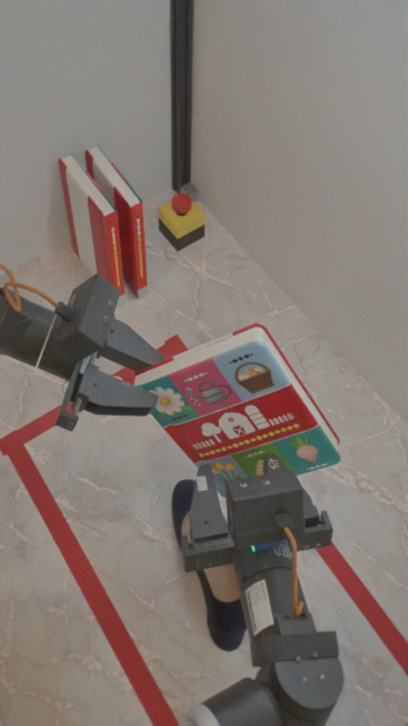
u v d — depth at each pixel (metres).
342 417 1.182
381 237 1.034
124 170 1.369
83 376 0.734
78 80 1.180
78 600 1.006
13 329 0.717
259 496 0.620
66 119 1.213
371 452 1.146
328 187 1.089
